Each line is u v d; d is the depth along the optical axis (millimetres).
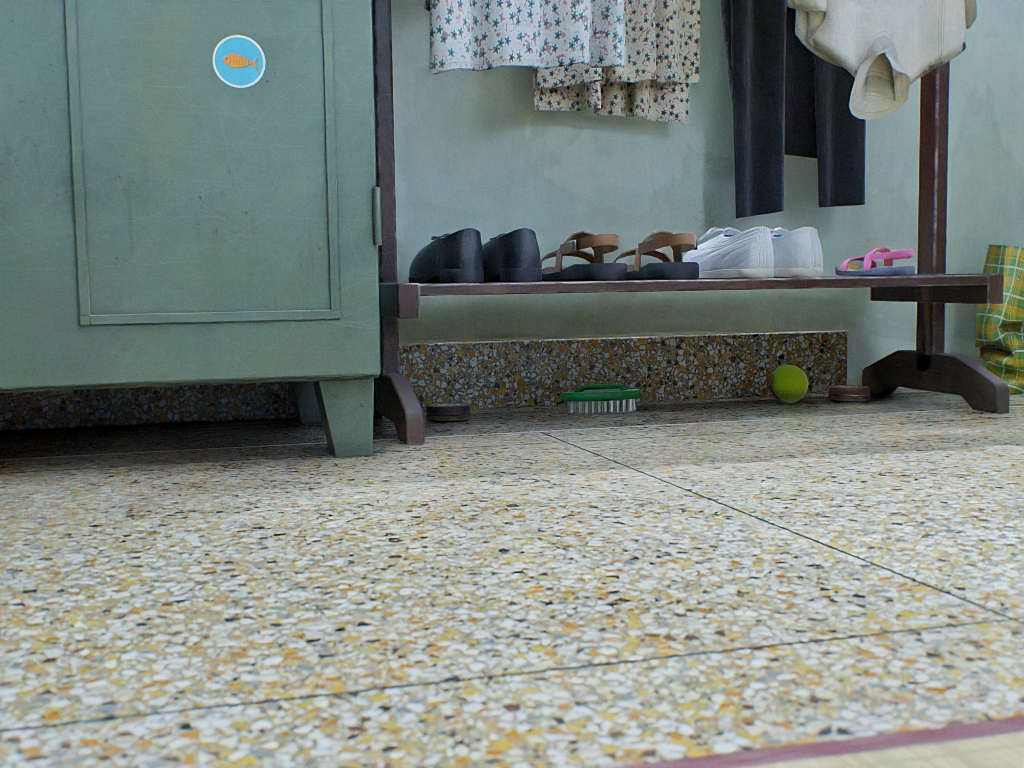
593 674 688
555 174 2078
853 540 1020
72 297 1392
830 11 1806
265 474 1410
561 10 1686
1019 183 2341
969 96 2293
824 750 568
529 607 829
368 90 1466
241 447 1639
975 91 2296
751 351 2197
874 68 1855
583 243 1780
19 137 1361
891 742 576
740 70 2044
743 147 2056
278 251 1452
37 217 1374
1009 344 2156
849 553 973
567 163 2082
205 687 676
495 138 2043
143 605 849
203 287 1431
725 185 2168
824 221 2230
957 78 2283
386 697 656
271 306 1455
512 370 2073
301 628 787
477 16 1669
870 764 551
